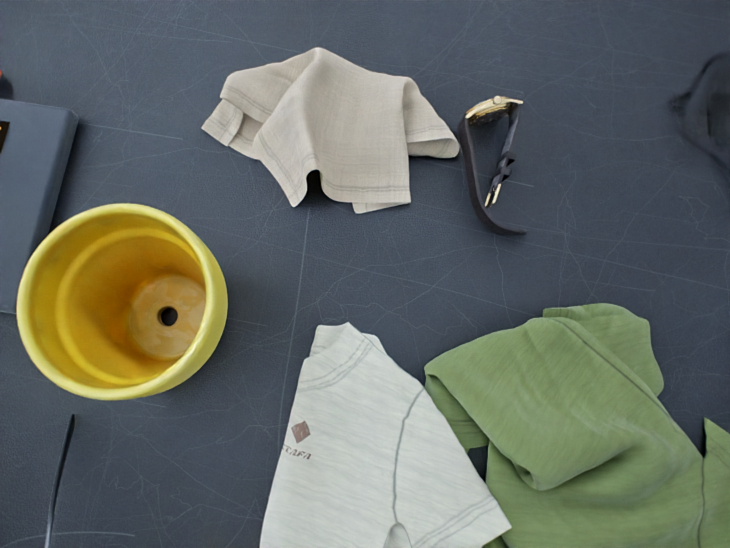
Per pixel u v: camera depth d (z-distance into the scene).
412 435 0.343
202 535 0.344
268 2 0.418
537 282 0.382
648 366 0.362
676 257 0.387
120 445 0.354
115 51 0.407
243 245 0.382
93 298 0.327
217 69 0.407
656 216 0.393
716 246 0.389
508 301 0.378
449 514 0.335
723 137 0.402
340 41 0.413
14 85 0.400
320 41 0.413
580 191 0.396
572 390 0.349
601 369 0.352
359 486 0.345
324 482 0.347
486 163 0.398
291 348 0.369
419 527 0.335
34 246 0.363
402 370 0.358
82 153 0.392
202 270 0.309
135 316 0.361
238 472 0.352
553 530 0.328
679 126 0.406
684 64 0.415
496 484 0.336
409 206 0.390
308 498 0.342
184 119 0.398
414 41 0.415
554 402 0.344
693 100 0.410
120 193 0.387
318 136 0.385
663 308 0.379
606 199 0.395
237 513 0.348
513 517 0.329
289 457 0.342
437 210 0.390
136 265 0.344
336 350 0.360
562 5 0.423
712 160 0.402
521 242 0.387
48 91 0.400
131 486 0.349
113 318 0.345
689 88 0.409
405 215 0.388
